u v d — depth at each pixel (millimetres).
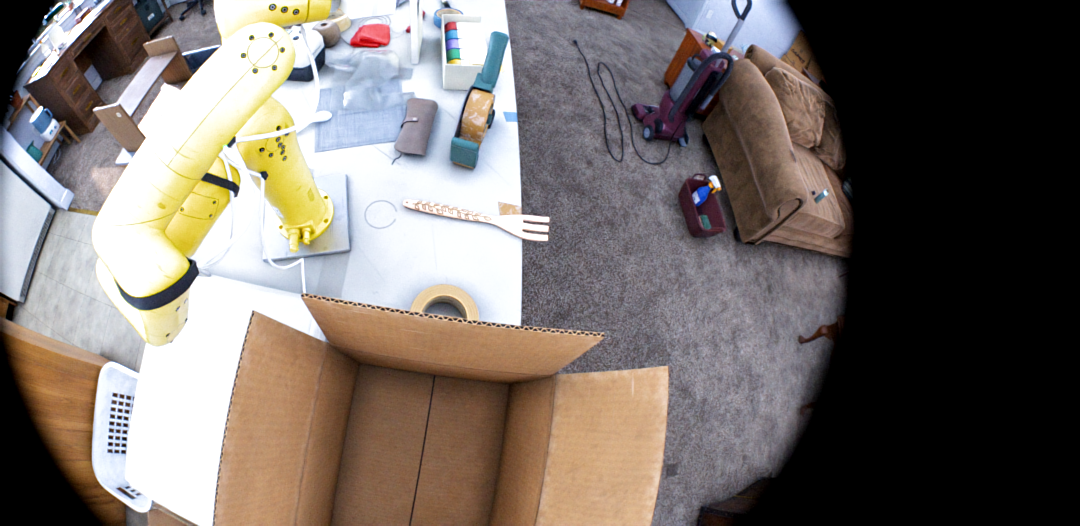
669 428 1096
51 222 1556
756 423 1022
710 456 999
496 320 611
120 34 1929
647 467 228
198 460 450
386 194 729
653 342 1276
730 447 999
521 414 447
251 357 259
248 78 280
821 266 1384
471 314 569
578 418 313
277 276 648
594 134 1792
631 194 1616
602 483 254
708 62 1173
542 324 1332
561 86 1977
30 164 1196
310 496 335
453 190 733
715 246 1477
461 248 674
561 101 1913
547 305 1374
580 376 335
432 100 825
